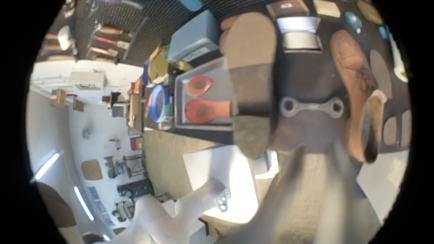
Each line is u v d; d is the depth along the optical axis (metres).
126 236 0.146
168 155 2.165
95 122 2.039
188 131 0.408
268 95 0.167
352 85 0.098
